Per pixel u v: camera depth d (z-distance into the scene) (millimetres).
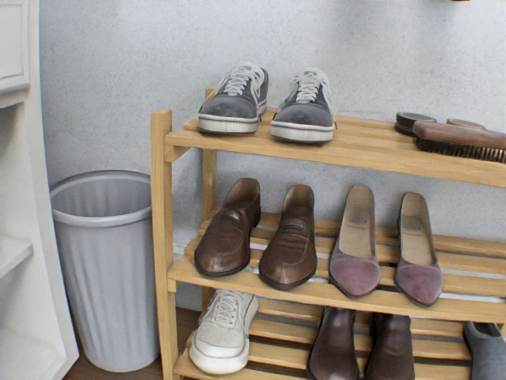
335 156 513
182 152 591
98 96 865
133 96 849
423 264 660
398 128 652
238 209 700
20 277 644
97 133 897
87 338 753
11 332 702
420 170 496
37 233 574
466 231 803
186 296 980
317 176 830
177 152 571
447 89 717
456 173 487
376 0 690
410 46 706
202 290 918
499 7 640
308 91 592
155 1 769
